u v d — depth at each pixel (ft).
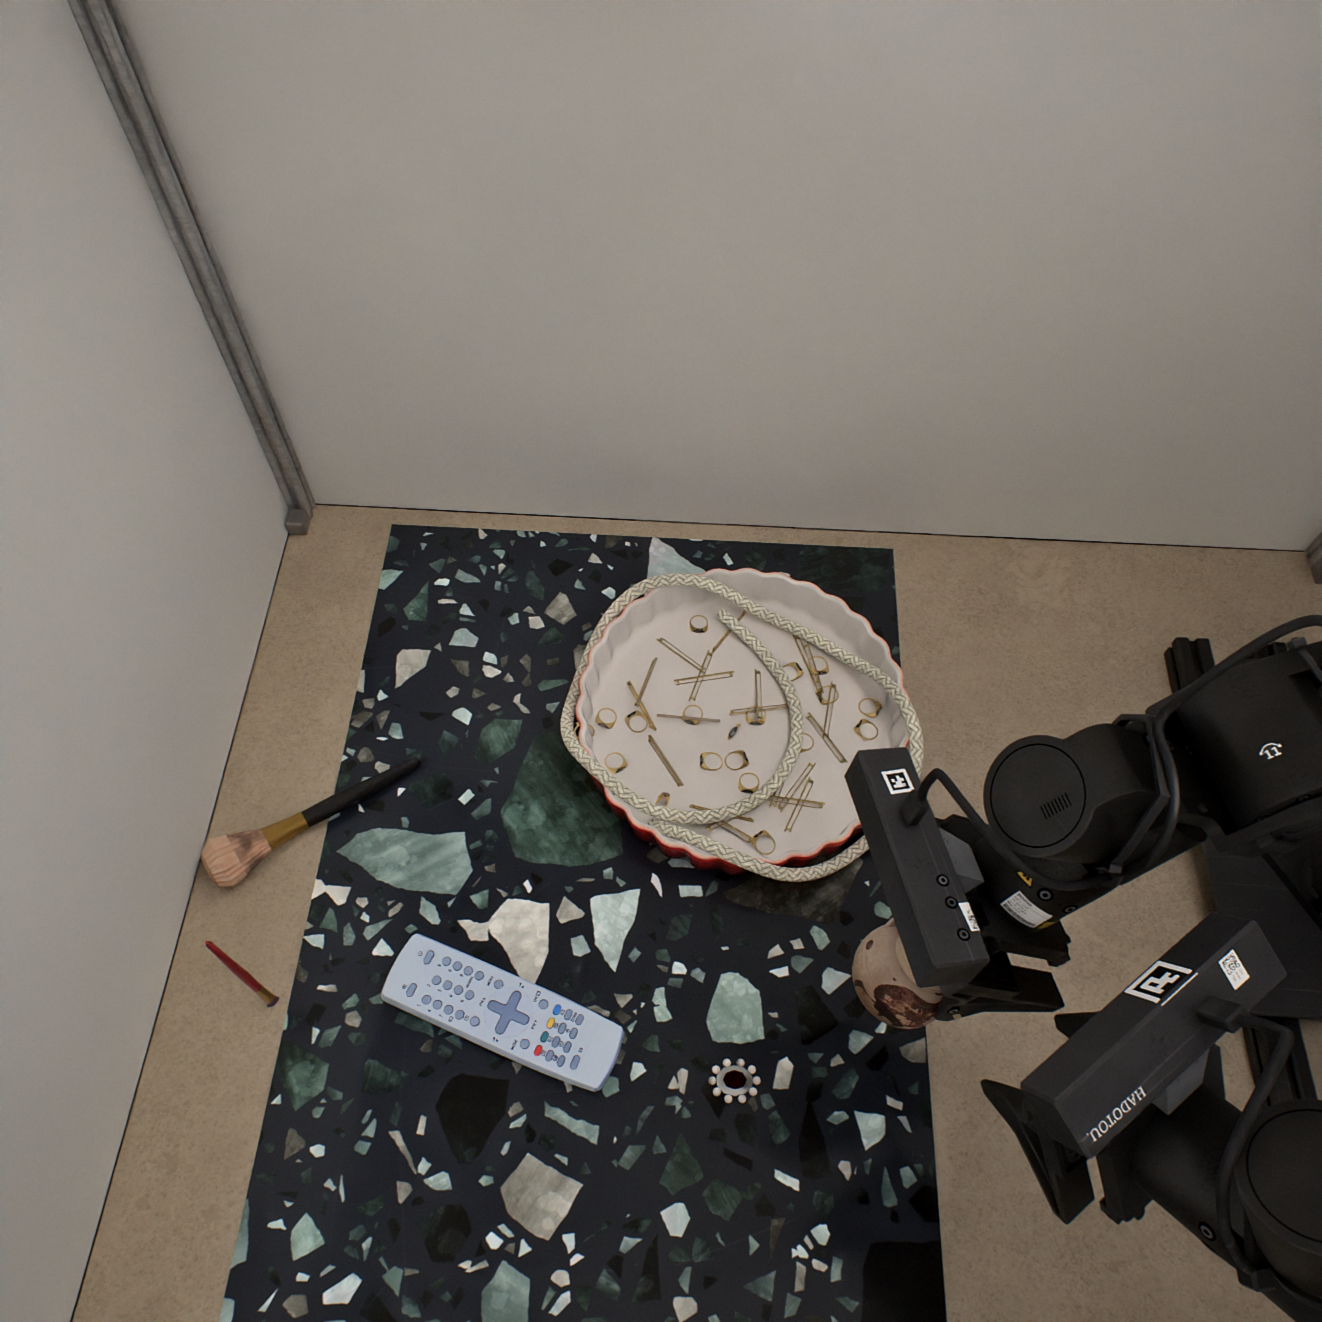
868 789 1.956
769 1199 2.699
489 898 3.062
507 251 2.822
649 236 2.761
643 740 3.276
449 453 3.489
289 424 3.415
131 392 2.607
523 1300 2.589
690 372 3.142
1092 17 2.267
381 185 2.680
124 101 2.473
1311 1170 1.388
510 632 3.491
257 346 3.147
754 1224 2.672
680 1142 2.759
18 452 2.182
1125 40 2.303
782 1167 2.734
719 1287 2.606
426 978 2.879
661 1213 2.681
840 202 2.653
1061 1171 1.745
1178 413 3.186
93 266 2.421
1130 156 2.519
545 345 3.084
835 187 2.620
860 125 2.485
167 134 2.588
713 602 3.517
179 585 2.902
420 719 3.334
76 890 2.477
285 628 3.497
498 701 3.368
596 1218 2.674
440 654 3.448
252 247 2.856
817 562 3.638
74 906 2.473
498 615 3.522
